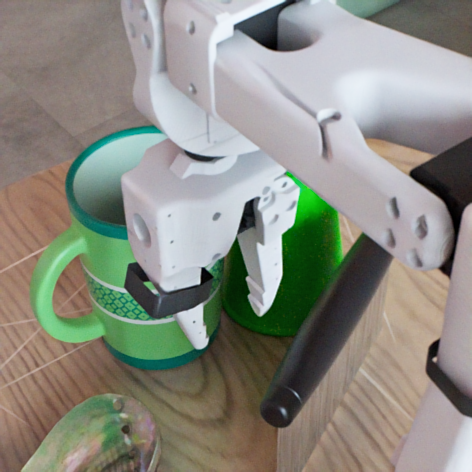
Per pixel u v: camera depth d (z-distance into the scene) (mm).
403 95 278
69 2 2457
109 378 569
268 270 437
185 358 560
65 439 527
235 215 378
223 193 369
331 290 456
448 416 262
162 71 339
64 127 2092
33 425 552
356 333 510
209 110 312
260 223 394
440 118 276
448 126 276
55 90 2194
